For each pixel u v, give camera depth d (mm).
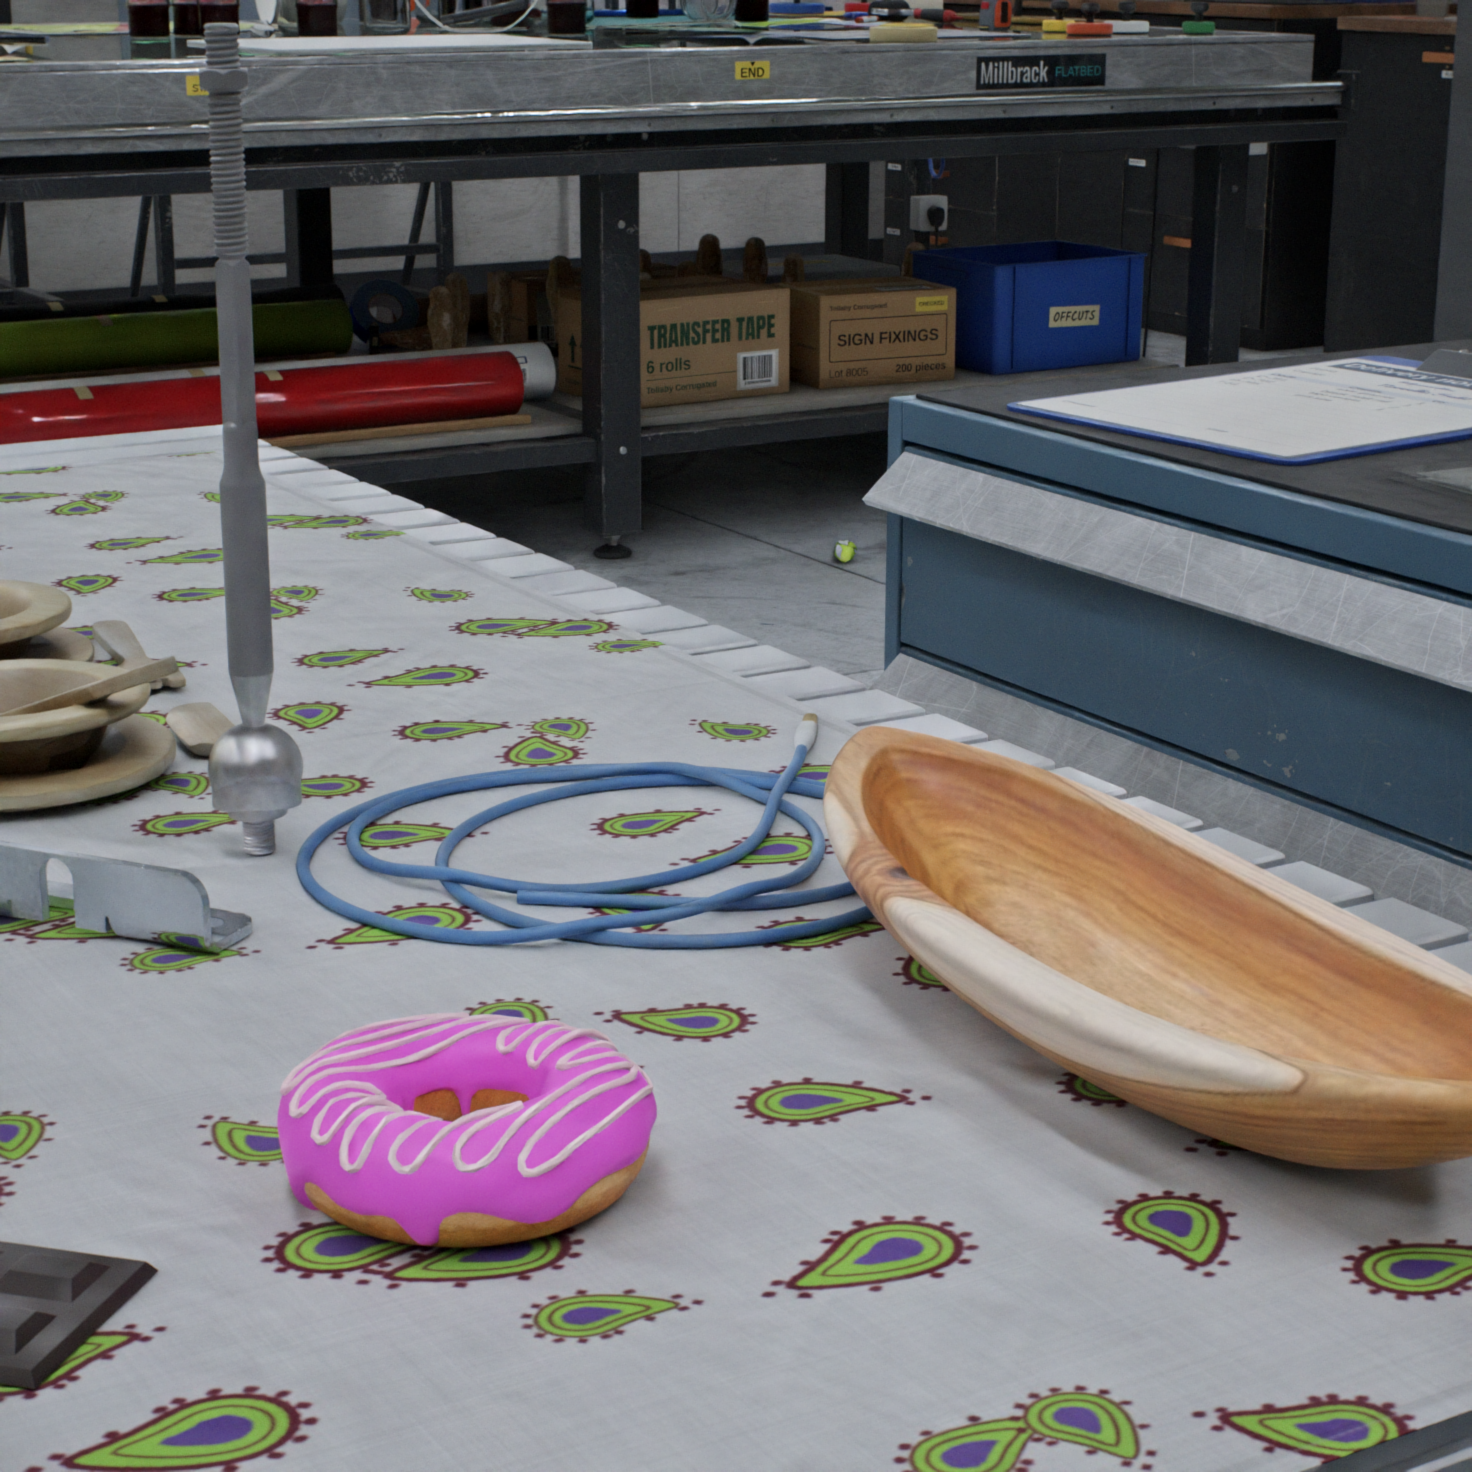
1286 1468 642
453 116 4619
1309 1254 744
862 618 4708
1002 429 1627
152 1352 691
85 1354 690
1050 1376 682
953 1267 736
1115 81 5348
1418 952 833
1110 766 1556
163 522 1631
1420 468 1490
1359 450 1523
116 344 5598
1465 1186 785
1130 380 1769
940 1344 697
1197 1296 721
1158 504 1517
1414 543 1357
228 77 971
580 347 5361
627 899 998
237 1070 860
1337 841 1416
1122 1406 668
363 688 1284
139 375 4938
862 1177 789
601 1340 698
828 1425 659
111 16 7837
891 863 907
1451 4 7671
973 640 1682
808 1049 877
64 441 1886
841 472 5942
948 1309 714
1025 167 8363
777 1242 750
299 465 1808
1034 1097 843
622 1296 720
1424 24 6961
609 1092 759
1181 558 1480
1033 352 5694
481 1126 736
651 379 5256
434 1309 713
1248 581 1436
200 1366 684
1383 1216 766
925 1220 763
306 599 1450
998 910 945
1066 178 8206
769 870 1042
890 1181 786
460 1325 705
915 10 6122
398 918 990
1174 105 5408
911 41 5163
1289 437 1553
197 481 1749
